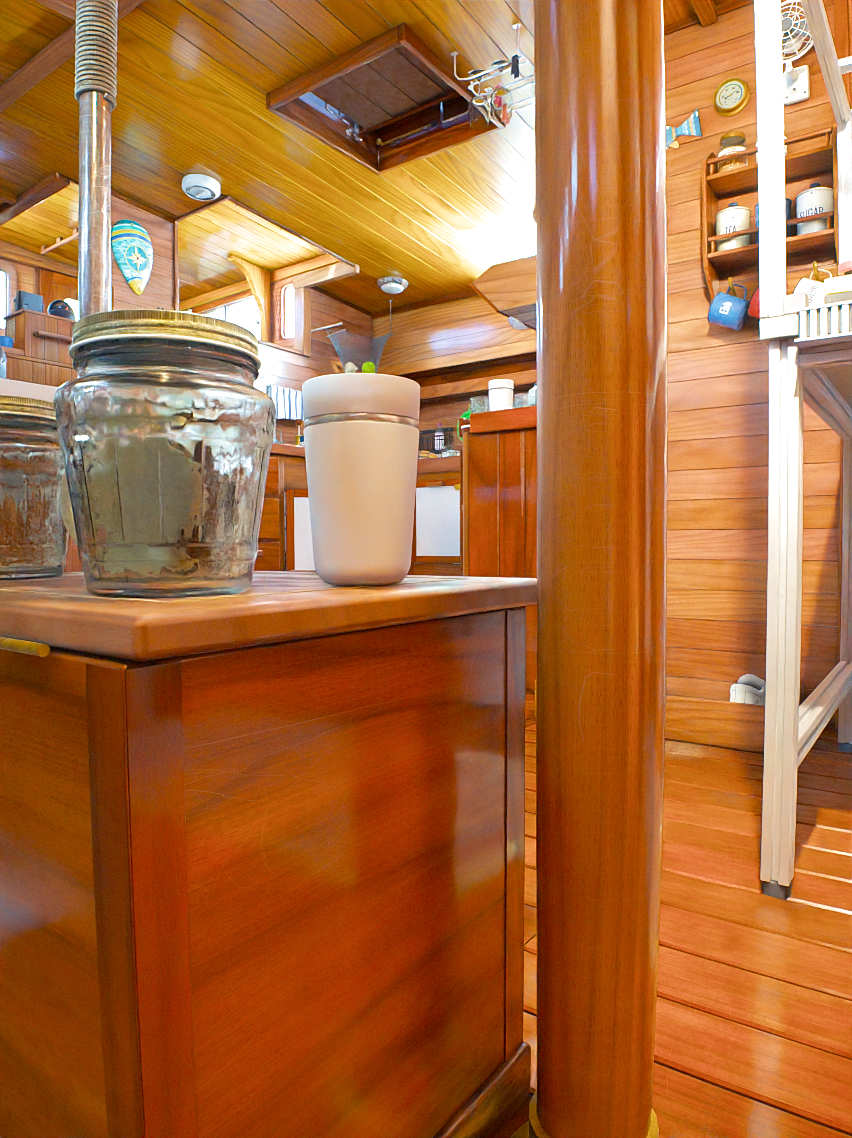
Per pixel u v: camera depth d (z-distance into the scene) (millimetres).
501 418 2527
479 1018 601
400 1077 515
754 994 810
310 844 439
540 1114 555
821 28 1391
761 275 1010
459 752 568
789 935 936
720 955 891
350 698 466
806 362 991
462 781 572
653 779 519
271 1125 416
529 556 2511
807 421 1992
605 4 487
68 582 616
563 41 500
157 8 2154
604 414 498
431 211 3362
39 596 449
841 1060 696
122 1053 352
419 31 2231
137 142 2865
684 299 2173
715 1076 682
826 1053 707
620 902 512
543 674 536
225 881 388
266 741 410
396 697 503
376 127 2887
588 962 516
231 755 390
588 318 498
